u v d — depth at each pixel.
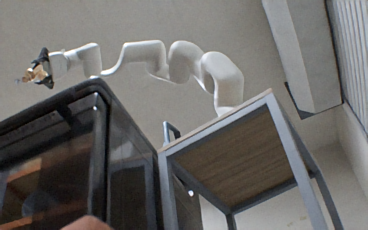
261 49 3.229
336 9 2.155
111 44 3.049
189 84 3.419
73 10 2.801
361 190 3.653
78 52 1.471
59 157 0.748
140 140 0.980
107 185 0.715
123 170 0.805
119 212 0.709
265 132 1.033
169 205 0.910
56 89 3.300
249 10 2.957
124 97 3.443
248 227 3.959
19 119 0.807
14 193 0.948
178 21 2.972
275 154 1.102
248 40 3.153
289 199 3.971
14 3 2.684
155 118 3.656
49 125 0.837
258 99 0.948
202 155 1.070
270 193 1.208
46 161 0.761
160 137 3.839
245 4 2.917
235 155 1.085
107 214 0.667
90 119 0.788
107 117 0.857
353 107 2.691
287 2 2.257
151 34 3.030
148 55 1.500
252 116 0.952
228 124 0.963
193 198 1.273
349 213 3.553
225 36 3.108
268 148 1.080
